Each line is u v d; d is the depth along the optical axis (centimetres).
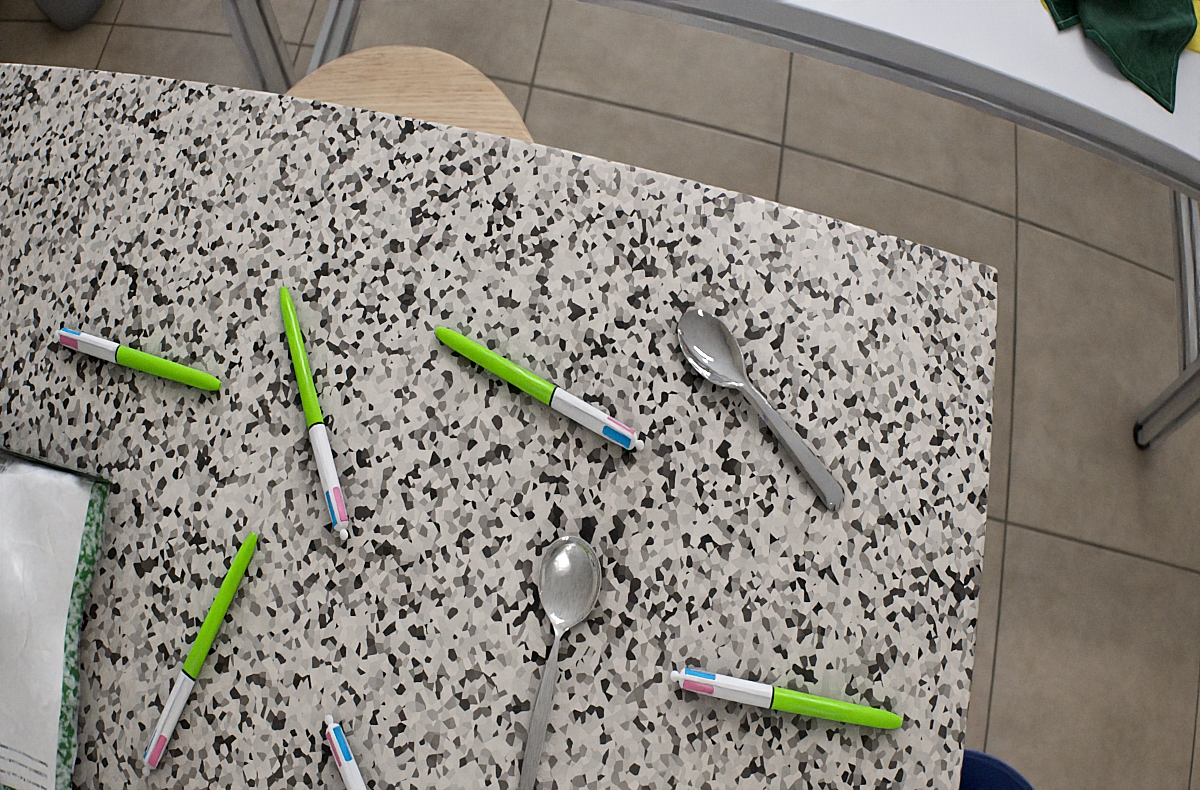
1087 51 94.9
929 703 57.7
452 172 67.2
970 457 61.7
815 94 174.9
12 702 54.3
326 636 59.2
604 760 57.3
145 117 69.0
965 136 173.0
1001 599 151.1
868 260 65.3
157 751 56.3
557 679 58.5
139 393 63.3
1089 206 169.6
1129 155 98.6
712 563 60.2
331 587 60.0
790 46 102.4
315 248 65.8
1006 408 159.4
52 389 63.5
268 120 68.6
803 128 173.1
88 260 66.0
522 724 57.8
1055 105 94.8
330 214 66.5
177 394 63.3
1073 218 168.8
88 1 178.1
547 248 65.6
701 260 65.3
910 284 64.8
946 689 57.9
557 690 58.3
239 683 58.4
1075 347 162.2
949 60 95.1
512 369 62.4
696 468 61.7
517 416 62.7
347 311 64.6
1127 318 163.7
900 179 170.5
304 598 59.8
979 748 145.0
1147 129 92.5
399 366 63.6
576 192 66.6
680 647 58.9
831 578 59.9
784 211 66.2
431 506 61.2
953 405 62.6
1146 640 148.3
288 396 63.2
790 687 58.2
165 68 178.7
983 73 94.9
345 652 58.9
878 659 58.5
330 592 59.9
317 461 61.0
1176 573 151.2
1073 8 95.5
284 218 66.5
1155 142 92.8
